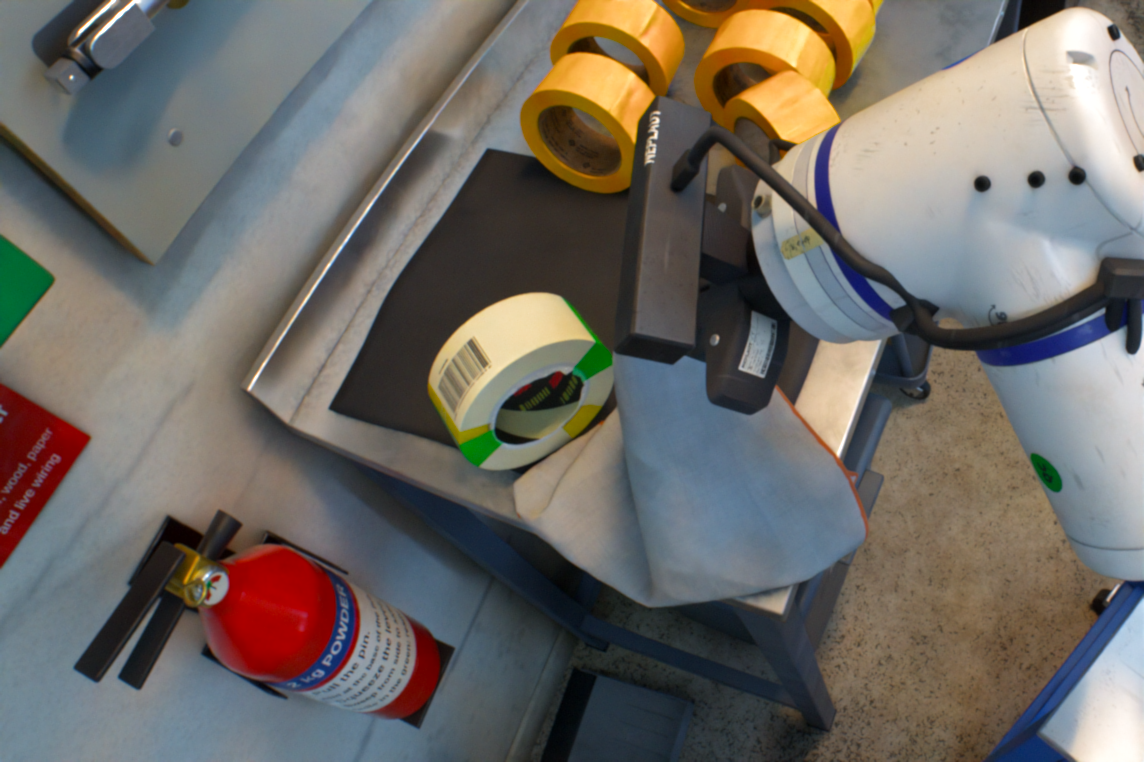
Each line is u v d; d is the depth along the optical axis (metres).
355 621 0.649
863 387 0.671
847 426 0.654
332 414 0.651
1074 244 0.326
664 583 0.561
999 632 1.414
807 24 0.849
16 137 0.376
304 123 0.616
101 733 0.524
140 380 0.517
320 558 0.654
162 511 0.555
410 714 0.764
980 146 0.320
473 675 1.084
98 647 0.453
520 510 0.599
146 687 0.560
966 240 0.338
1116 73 0.322
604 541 0.597
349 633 0.638
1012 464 1.566
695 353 0.455
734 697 1.354
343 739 0.823
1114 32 0.328
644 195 0.388
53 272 0.438
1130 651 0.663
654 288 0.375
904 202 0.342
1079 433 0.353
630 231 0.395
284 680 0.591
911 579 1.459
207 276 0.558
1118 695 0.645
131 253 0.490
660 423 0.537
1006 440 1.590
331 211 0.672
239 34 0.498
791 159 0.389
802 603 0.986
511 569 1.016
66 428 0.464
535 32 0.846
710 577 0.566
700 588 0.567
